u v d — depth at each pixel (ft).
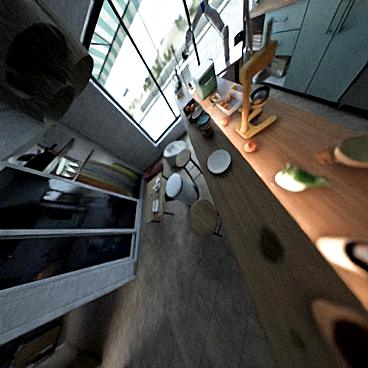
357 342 0.649
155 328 4.420
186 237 5.155
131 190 10.719
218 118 3.128
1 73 1.277
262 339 2.571
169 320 4.178
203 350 3.192
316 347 0.736
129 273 6.216
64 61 2.096
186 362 3.341
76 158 8.362
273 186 1.608
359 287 0.909
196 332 3.473
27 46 1.801
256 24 4.947
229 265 3.596
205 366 3.031
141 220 8.544
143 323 4.878
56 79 2.128
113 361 5.148
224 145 2.034
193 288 4.059
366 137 1.097
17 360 8.530
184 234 5.299
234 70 5.901
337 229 1.094
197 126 2.682
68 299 3.933
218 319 3.244
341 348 0.660
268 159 1.801
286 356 0.798
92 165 7.300
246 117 1.979
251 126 2.205
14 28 1.175
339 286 0.767
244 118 2.006
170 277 4.886
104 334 6.300
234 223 1.400
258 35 4.742
